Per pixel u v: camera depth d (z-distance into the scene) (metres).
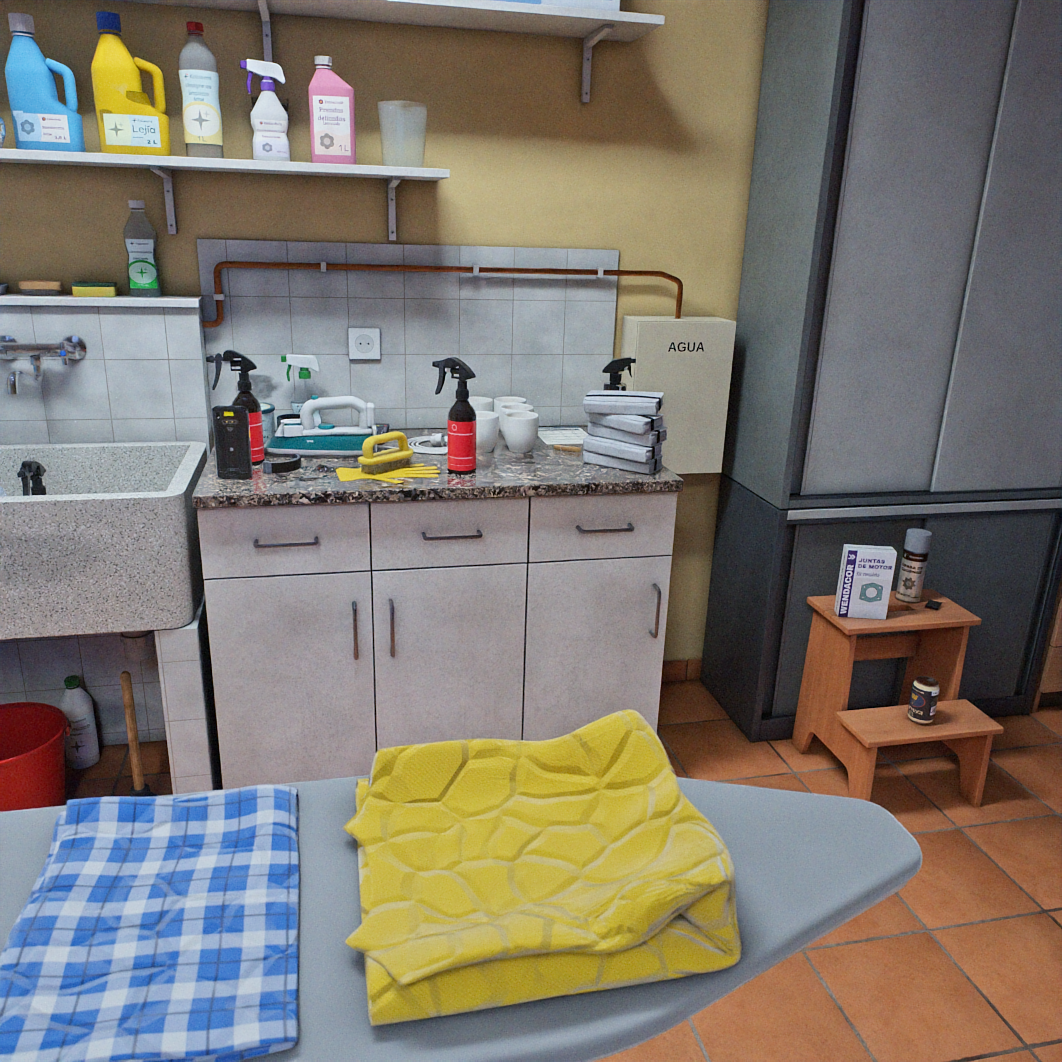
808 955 1.921
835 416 2.438
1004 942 1.974
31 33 1.975
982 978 1.877
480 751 0.945
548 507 2.125
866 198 2.260
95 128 2.177
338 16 2.186
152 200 2.253
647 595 2.261
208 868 0.824
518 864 0.828
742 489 2.682
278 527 1.997
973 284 2.382
